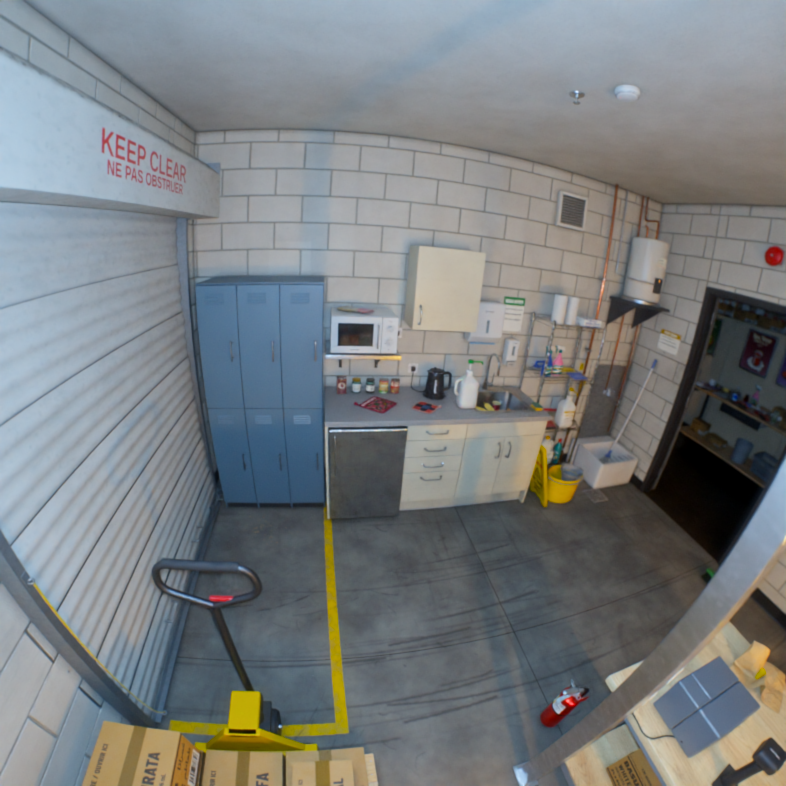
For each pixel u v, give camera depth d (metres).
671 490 3.242
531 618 1.971
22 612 0.691
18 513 0.741
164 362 1.921
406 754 1.216
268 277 2.442
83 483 1.084
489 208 2.624
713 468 3.636
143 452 1.626
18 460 0.764
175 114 1.652
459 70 1.232
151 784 0.604
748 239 1.995
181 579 1.861
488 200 2.597
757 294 1.987
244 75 1.286
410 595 2.147
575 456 3.639
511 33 0.893
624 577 2.230
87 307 1.154
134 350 1.550
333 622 1.911
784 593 1.602
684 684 0.663
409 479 2.749
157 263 1.773
